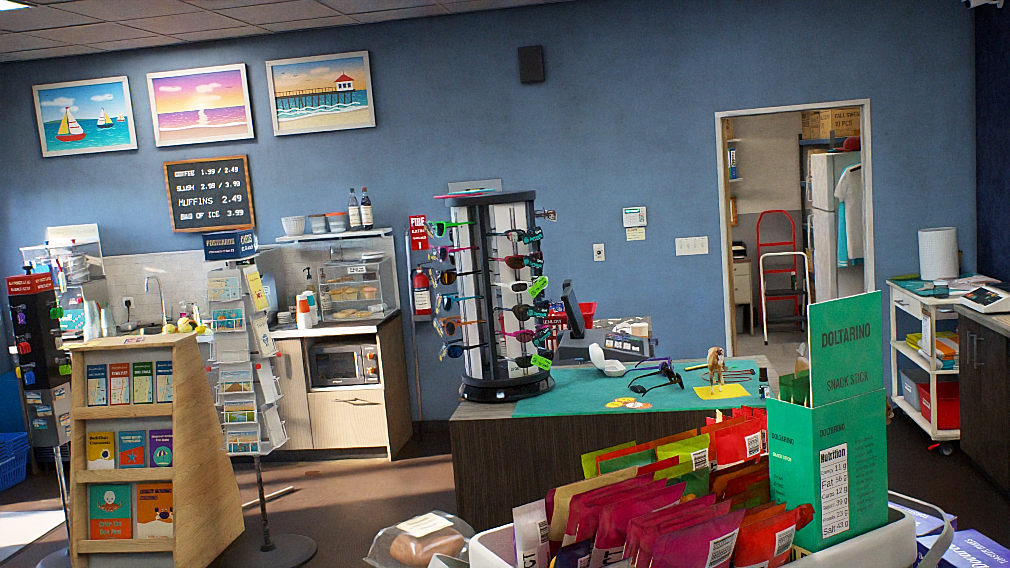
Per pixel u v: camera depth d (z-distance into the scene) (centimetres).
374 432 579.5
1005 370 420.5
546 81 588.8
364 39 601.2
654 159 586.9
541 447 275.7
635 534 79.2
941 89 556.4
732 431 108.8
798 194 890.2
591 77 584.4
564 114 590.5
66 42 578.7
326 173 619.0
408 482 538.8
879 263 577.3
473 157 603.2
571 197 598.2
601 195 595.2
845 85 563.7
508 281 290.0
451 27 592.0
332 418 582.1
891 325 574.8
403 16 587.1
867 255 579.9
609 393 290.9
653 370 316.4
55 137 640.6
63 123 638.1
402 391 617.5
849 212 655.9
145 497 431.0
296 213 626.4
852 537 90.1
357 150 613.5
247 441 427.7
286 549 446.3
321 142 616.1
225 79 616.8
